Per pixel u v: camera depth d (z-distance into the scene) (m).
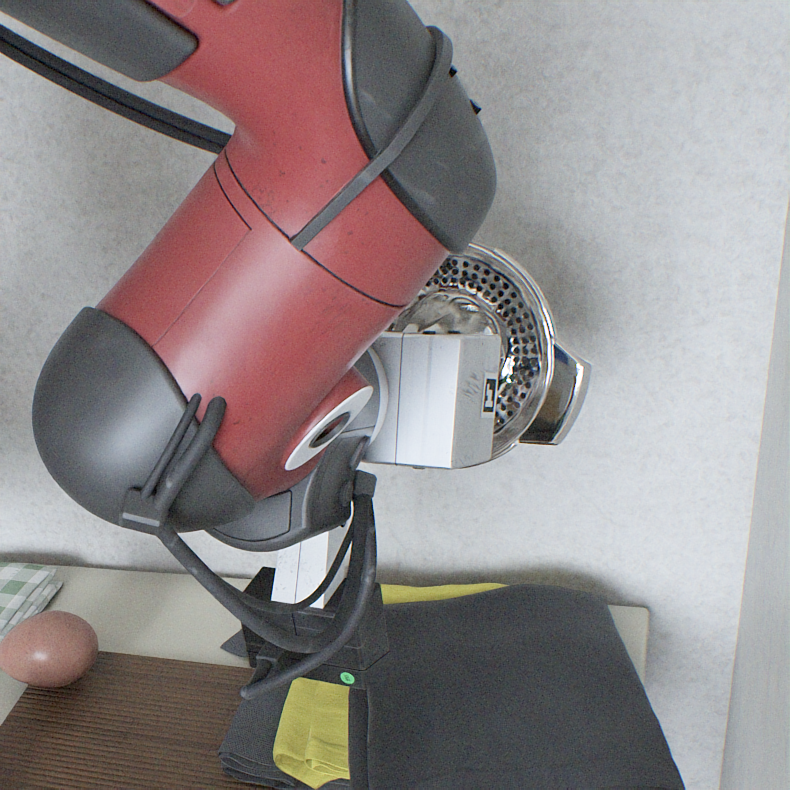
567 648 0.897
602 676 0.881
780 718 0.559
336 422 0.516
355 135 0.392
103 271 0.986
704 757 1.049
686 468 0.911
